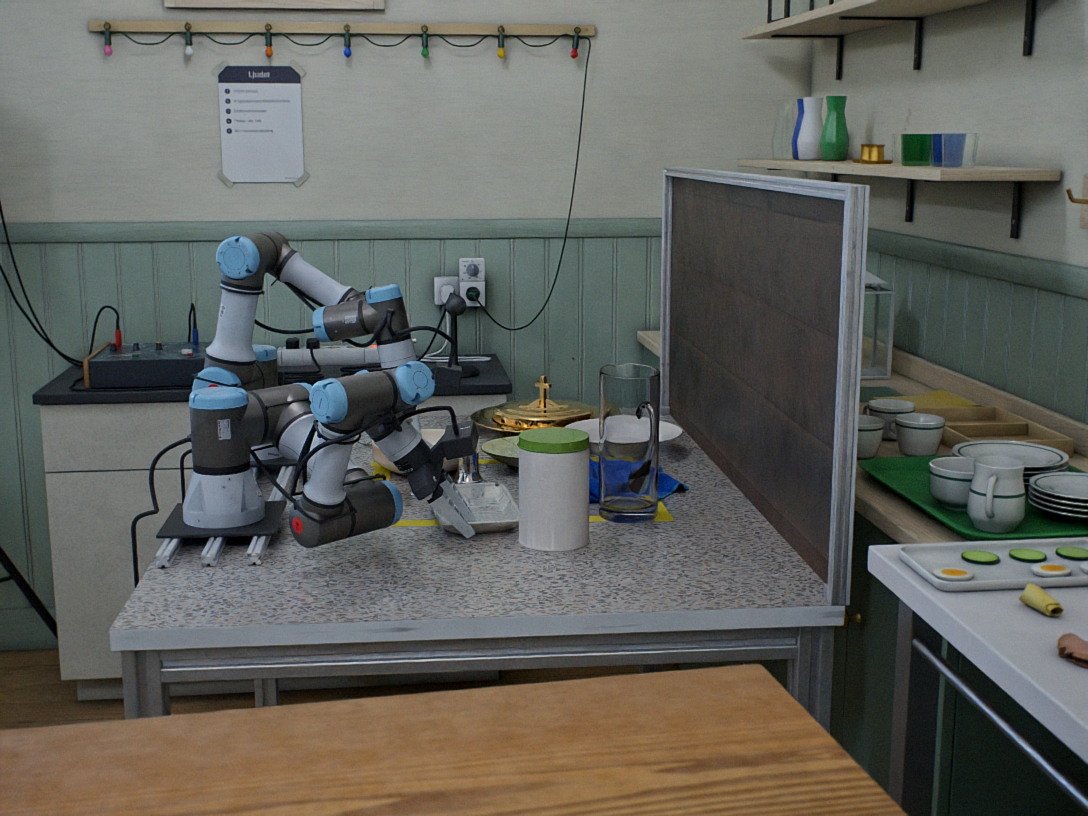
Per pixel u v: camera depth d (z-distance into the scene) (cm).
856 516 199.9
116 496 311.2
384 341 225.8
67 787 81.1
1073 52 221.6
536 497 199.4
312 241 348.5
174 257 344.9
